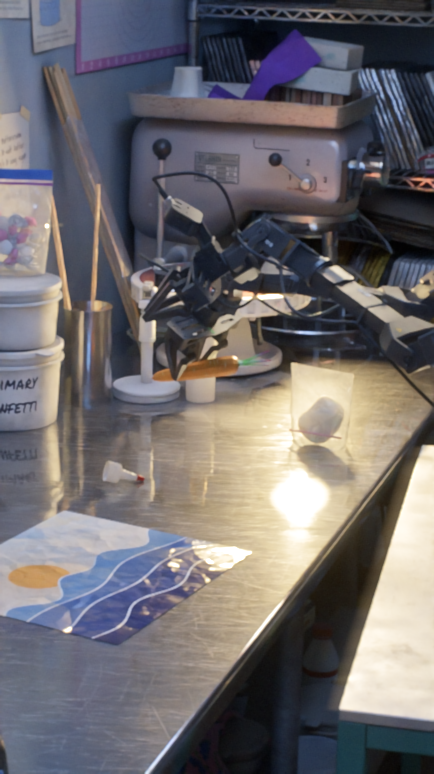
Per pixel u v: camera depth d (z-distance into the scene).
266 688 3.351
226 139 3.577
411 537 2.505
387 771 3.647
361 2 3.845
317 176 3.532
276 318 3.913
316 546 2.394
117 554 2.342
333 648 3.191
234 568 2.305
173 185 3.642
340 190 3.528
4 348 2.849
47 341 2.886
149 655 2.028
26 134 3.262
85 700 1.908
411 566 2.392
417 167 3.969
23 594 2.197
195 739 1.875
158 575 2.271
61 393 3.121
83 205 3.577
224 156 3.586
